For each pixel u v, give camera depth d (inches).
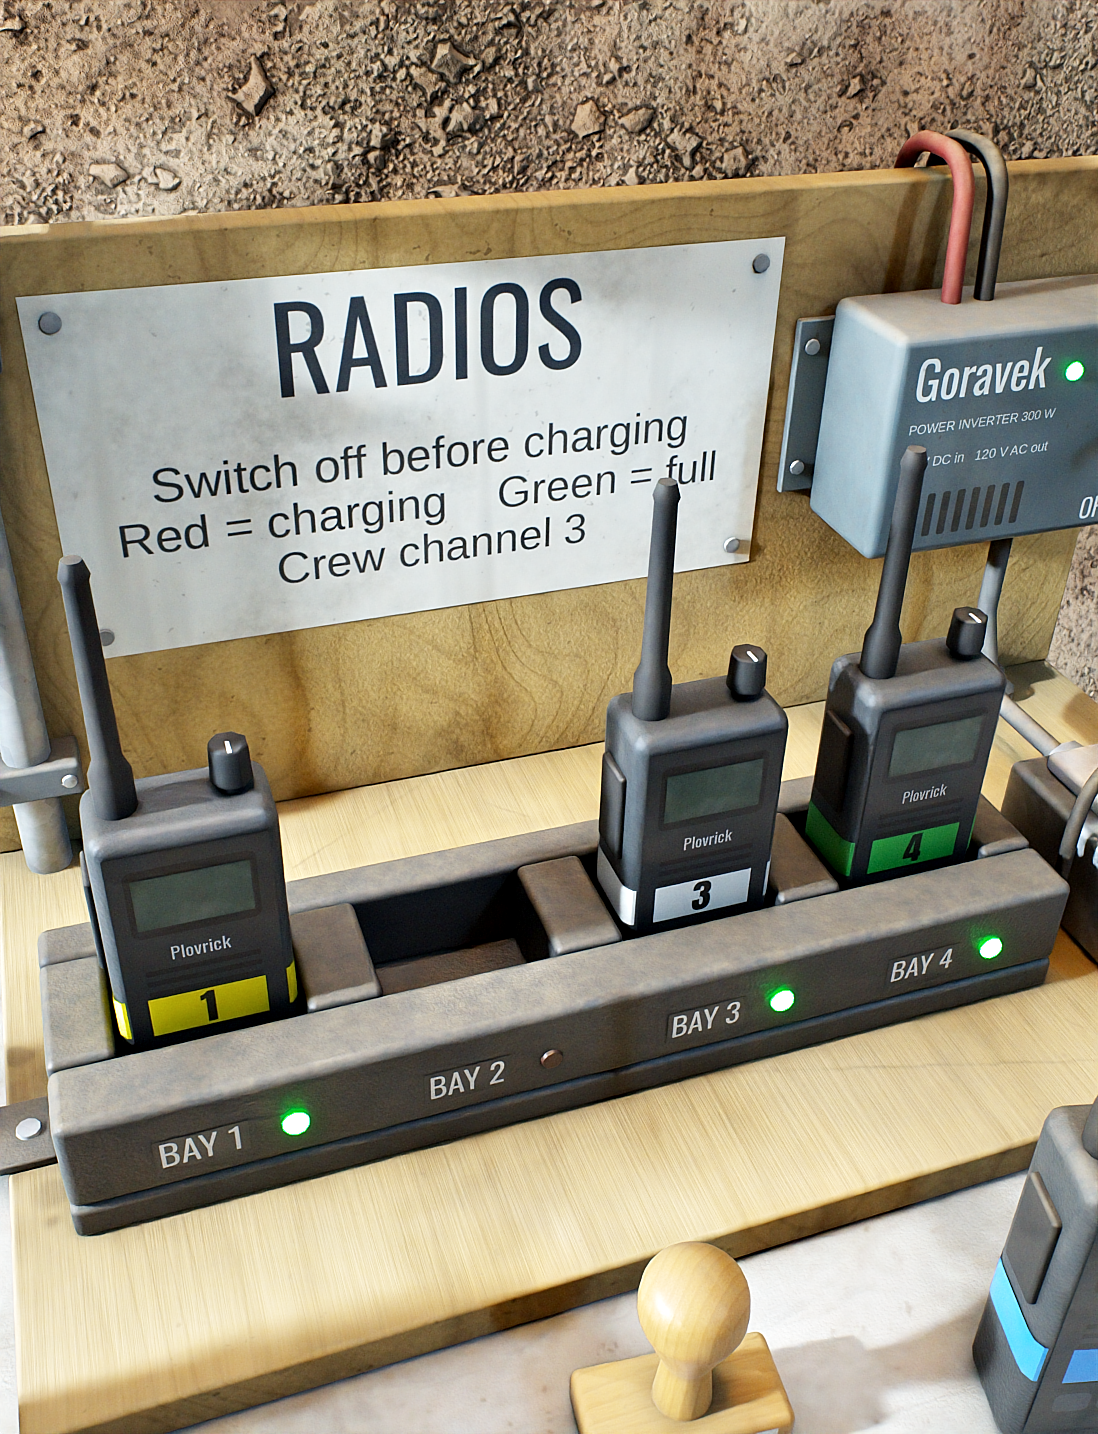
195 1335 16.93
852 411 23.64
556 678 26.12
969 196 22.52
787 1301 18.28
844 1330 17.96
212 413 21.29
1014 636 29.54
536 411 23.07
